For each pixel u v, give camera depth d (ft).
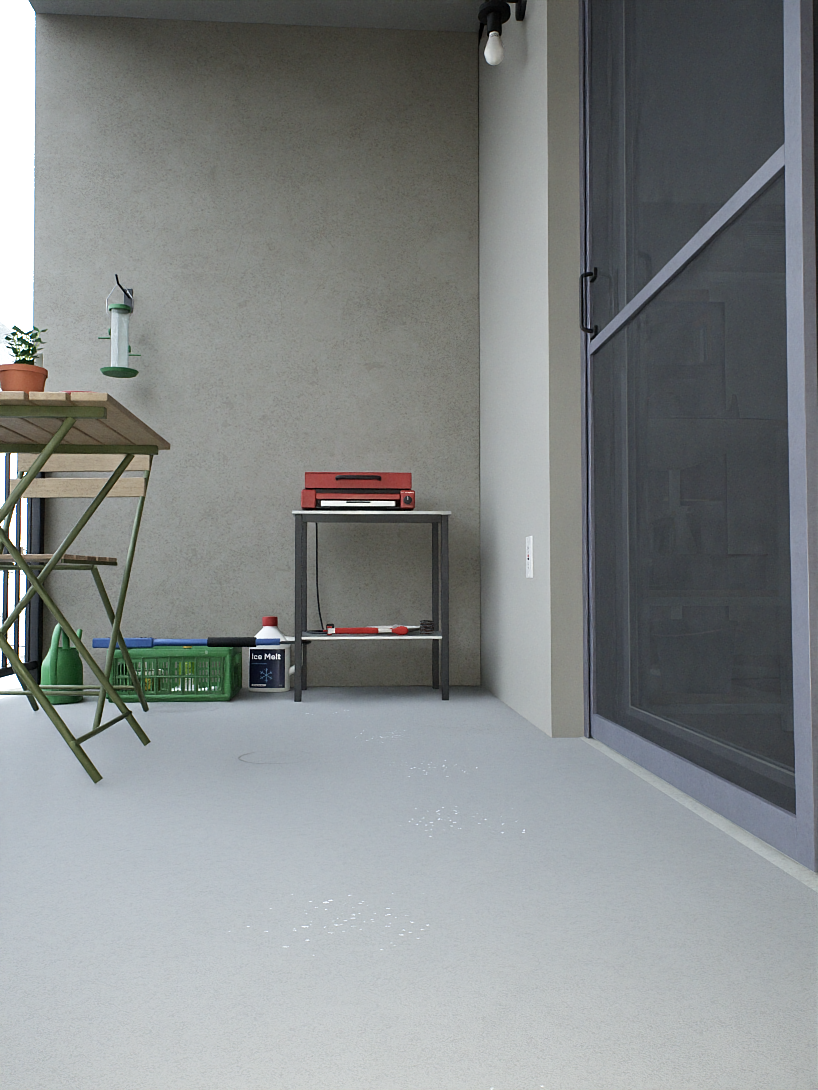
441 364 11.373
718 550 4.795
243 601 11.091
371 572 11.208
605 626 6.907
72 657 9.682
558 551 7.381
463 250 11.451
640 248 6.099
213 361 11.188
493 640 10.279
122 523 11.035
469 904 3.459
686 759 5.248
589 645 7.260
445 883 3.704
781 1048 2.391
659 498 5.707
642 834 4.443
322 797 5.230
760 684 4.307
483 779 5.717
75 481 8.666
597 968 2.881
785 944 3.082
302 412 11.234
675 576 5.425
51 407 5.581
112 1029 2.494
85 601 10.969
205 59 11.336
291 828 4.557
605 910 3.397
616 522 6.626
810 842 3.791
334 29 11.459
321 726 7.929
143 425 6.382
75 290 11.115
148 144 11.247
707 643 4.941
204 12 11.180
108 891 3.623
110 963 2.930
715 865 3.951
